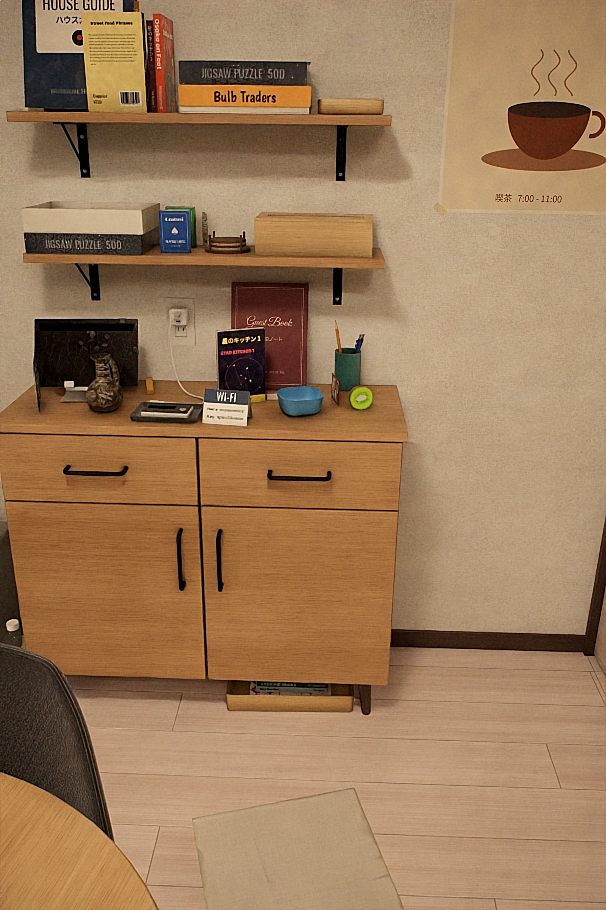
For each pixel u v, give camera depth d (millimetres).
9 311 2026
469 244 1924
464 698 2146
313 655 1958
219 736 2001
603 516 2181
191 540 1850
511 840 1717
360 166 1866
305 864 1654
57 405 1870
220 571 1834
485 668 2268
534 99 1798
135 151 1871
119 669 1994
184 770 1894
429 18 1746
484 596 2289
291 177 1881
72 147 1873
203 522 1831
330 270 1959
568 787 1858
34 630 1960
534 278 1948
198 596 1906
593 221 1893
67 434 1766
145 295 1998
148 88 1819
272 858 1666
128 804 1797
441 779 1877
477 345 2016
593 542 2212
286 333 1973
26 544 1869
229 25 1765
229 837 1714
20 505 1831
